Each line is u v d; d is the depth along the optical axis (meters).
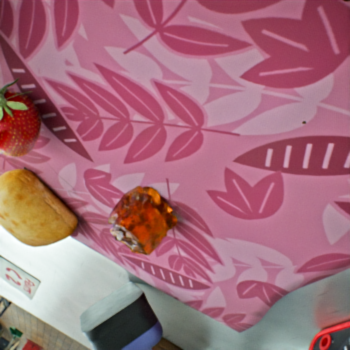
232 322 0.368
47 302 0.650
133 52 0.186
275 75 0.162
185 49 0.172
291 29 0.146
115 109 0.222
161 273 0.358
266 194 0.218
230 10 0.151
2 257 0.565
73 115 0.243
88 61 0.204
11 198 0.306
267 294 0.299
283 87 0.165
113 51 0.191
